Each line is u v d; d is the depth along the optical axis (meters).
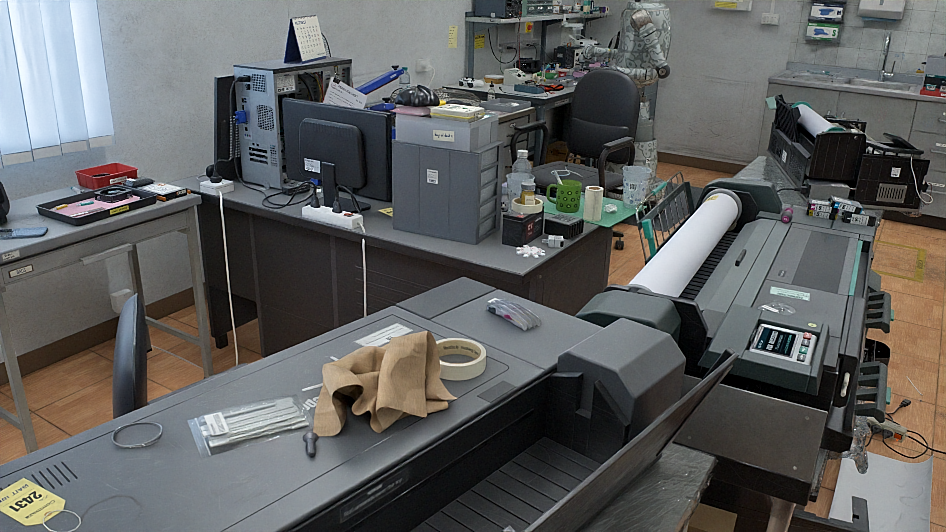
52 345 2.963
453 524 0.988
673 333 1.391
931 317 3.625
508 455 1.115
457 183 2.187
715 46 5.933
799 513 1.956
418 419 1.002
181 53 3.183
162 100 3.158
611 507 1.154
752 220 2.240
